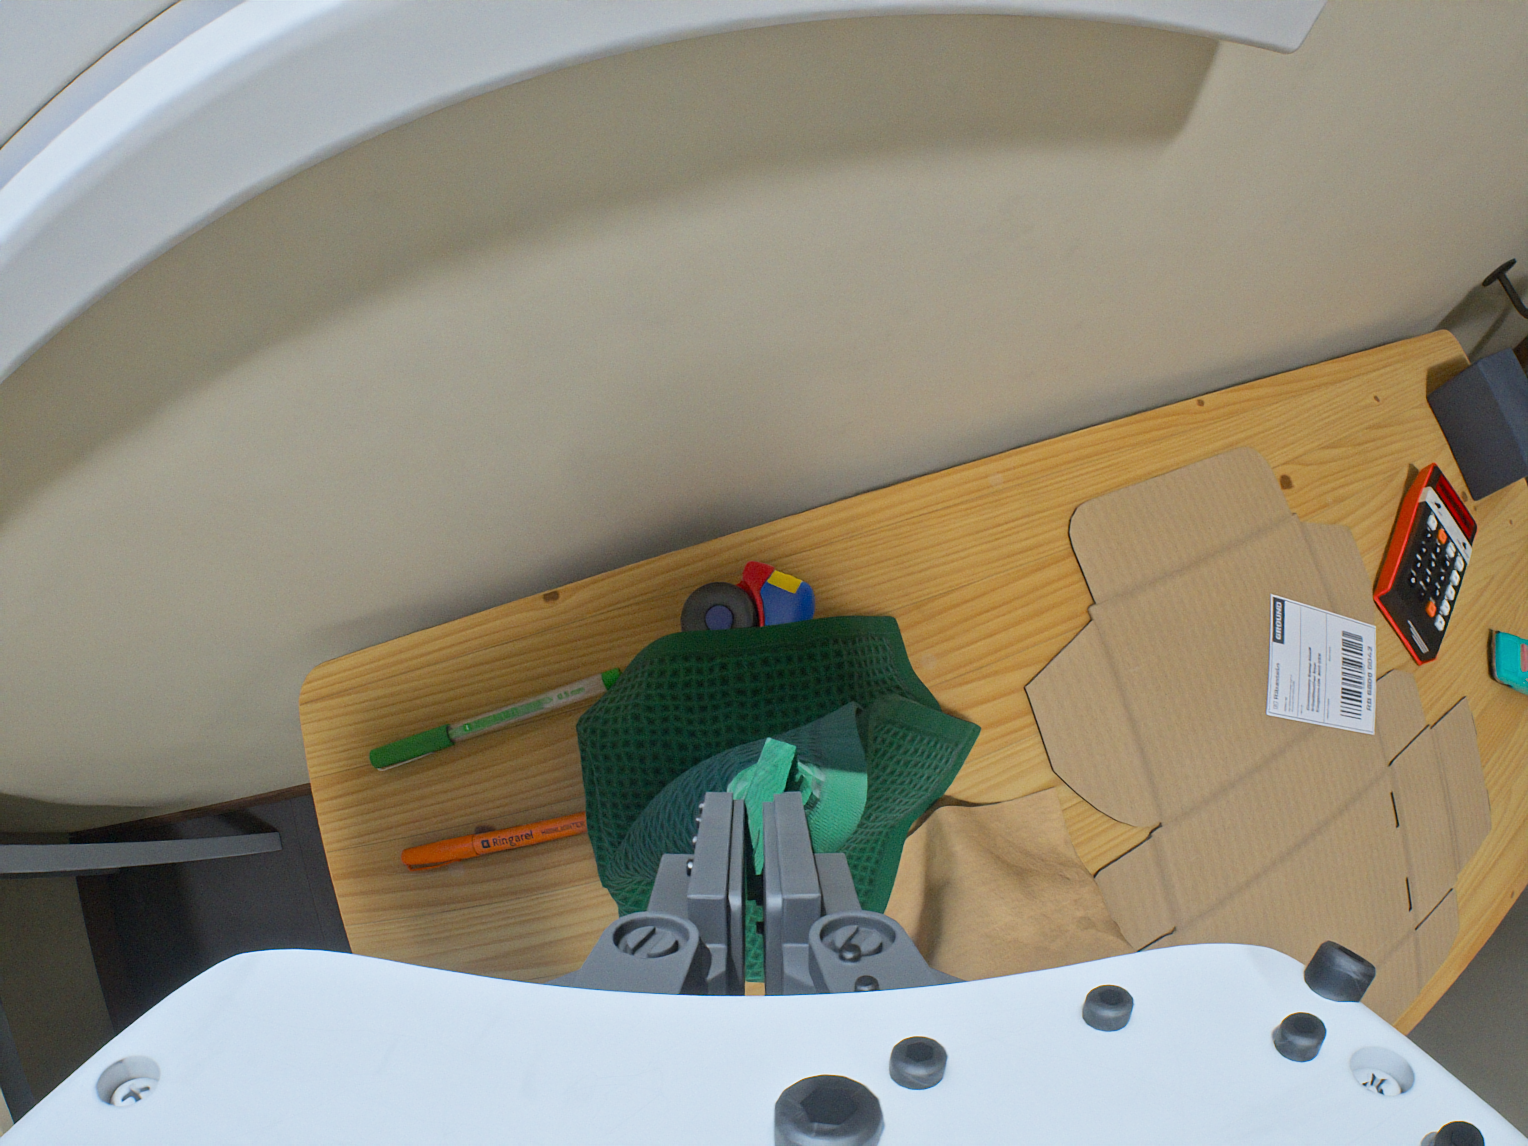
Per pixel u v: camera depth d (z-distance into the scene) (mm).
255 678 359
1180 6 83
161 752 454
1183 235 218
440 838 289
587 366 201
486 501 261
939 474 348
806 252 182
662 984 59
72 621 196
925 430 343
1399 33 104
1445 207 219
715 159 139
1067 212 191
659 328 196
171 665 287
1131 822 288
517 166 121
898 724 257
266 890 921
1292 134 160
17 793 420
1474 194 206
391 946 269
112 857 542
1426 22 96
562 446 242
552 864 287
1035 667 316
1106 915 249
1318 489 349
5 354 63
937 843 273
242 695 382
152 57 59
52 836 772
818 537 337
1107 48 123
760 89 122
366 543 254
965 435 368
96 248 62
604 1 70
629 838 203
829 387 267
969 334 257
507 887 283
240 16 57
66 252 58
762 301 199
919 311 230
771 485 349
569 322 178
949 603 327
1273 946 259
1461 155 169
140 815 809
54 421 109
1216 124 154
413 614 353
